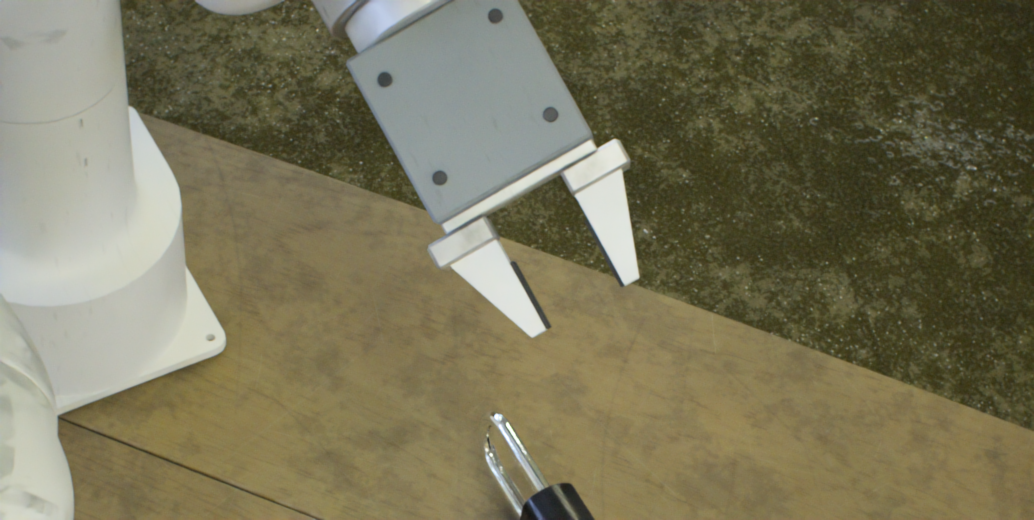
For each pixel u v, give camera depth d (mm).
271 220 994
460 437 923
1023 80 2345
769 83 2284
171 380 925
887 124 2264
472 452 918
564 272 993
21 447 562
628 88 2250
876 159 2224
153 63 2197
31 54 746
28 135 786
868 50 2343
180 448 902
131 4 2256
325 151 2136
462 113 747
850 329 2058
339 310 962
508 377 948
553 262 997
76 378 895
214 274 968
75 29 746
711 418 946
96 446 897
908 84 2313
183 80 2184
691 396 953
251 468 899
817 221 2151
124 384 914
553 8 2324
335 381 935
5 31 732
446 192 750
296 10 2276
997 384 2035
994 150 2259
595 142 2189
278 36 2244
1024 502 935
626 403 946
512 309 765
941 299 2100
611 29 2312
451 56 745
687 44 2310
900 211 2176
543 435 929
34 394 598
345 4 738
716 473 926
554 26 2304
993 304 2105
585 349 964
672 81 2266
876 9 2394
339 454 909
